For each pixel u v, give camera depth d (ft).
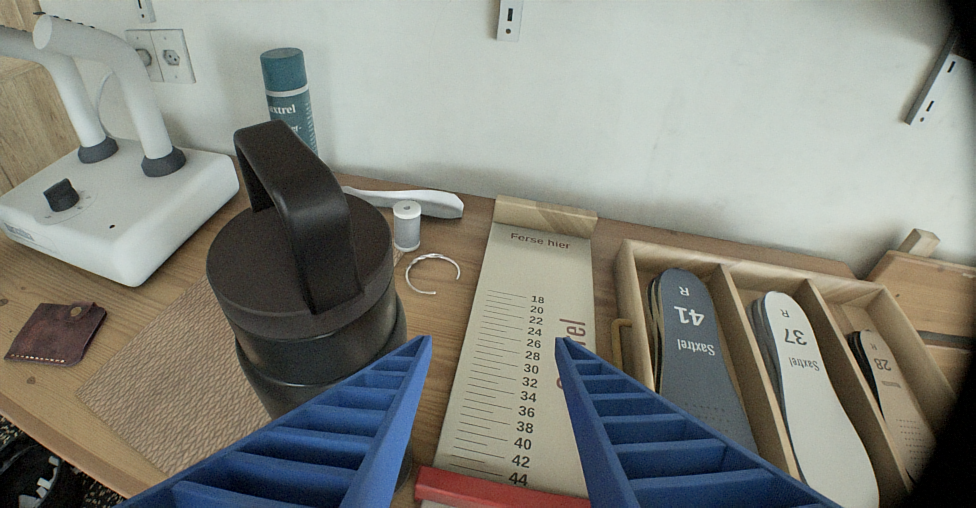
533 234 1.547
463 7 1.407
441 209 1.695
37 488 2.684
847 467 0.760
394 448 0.251
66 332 1.057
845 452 0.791
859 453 0.783
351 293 0.398
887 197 1.367
